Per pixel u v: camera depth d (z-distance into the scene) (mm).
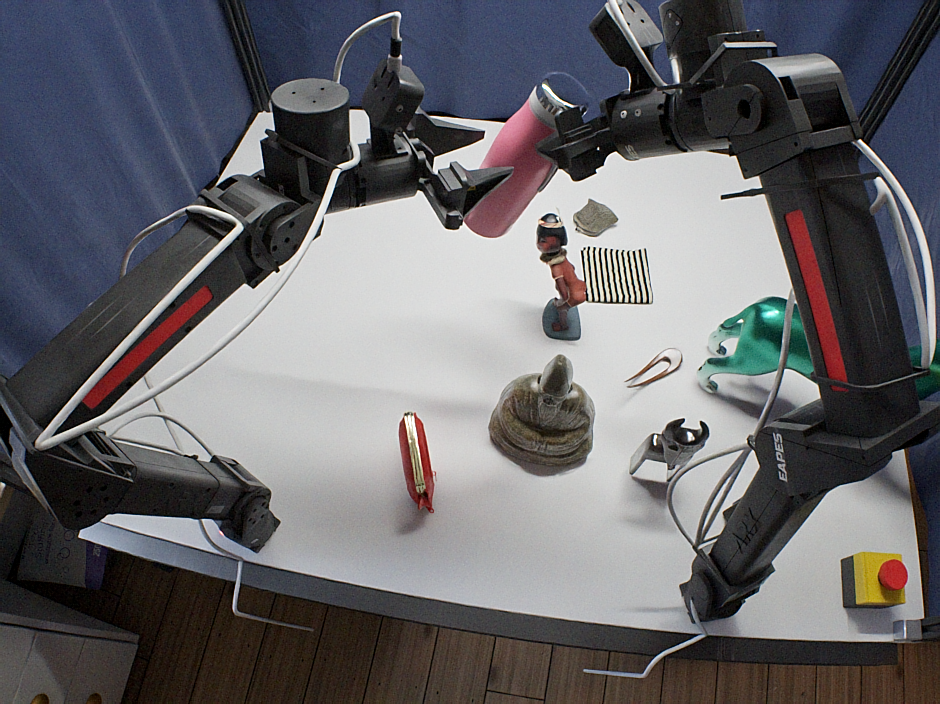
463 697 1283
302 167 425
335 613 1384
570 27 930
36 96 597
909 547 688
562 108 491
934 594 639
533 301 901
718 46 342
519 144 541
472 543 712
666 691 1277
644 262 923
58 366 340
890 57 828
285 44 1051
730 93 331
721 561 549
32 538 1360
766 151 327
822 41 843
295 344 862
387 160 480
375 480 754
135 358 374
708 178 1051
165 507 488
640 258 930
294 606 1391
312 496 742
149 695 1258
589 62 987
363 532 719
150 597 1387
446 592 681
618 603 671
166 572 1424
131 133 800
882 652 621
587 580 686
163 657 1310
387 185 488
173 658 1310
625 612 665
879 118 897
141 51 780
